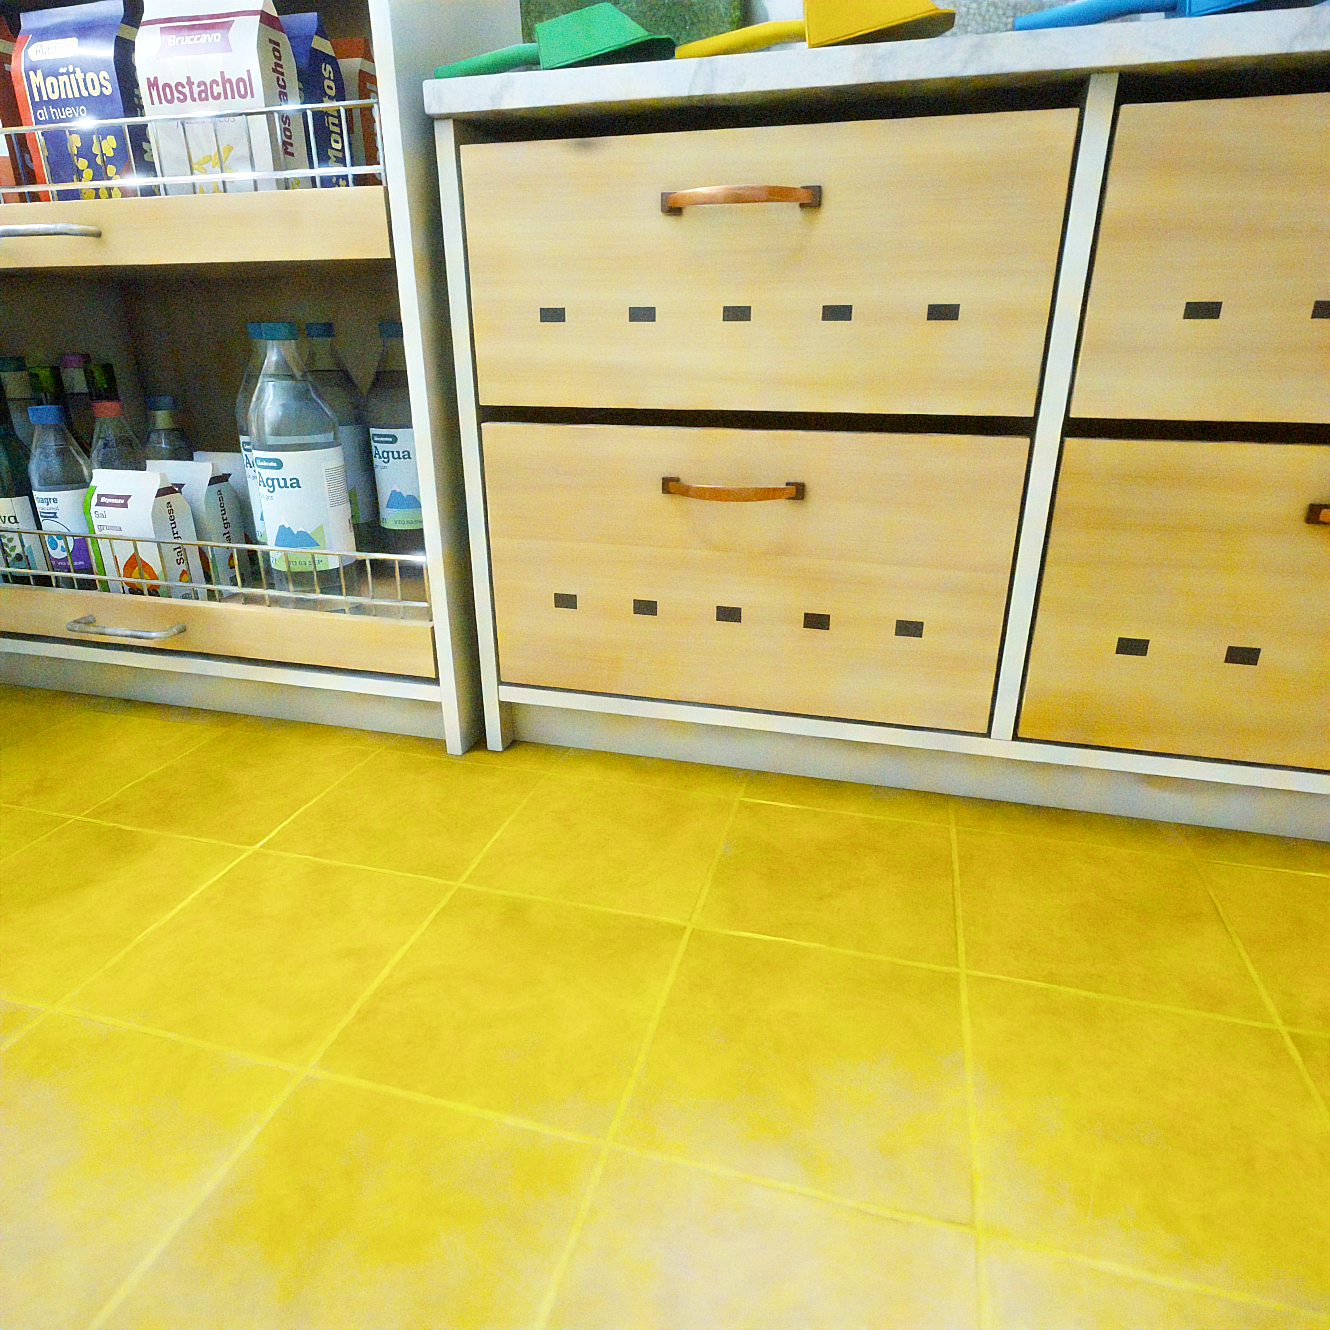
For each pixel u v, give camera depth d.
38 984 0.613
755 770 0.904
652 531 0.810
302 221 0.773
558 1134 0.498
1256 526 0.676
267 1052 0.555
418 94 0.742
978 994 0.601
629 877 0.730
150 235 0.817
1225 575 0.694
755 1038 0.565
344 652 0.930
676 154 0.692
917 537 0.748
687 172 0.695
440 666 0.903
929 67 0.616
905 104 0.690
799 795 0.856
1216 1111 0.511
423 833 0.794
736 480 0.772
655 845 0.774
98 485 1.009
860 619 0.787
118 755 0.941
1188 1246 0.436
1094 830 0.795
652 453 0.783
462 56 0.805
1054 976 0.617
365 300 1.262
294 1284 0.421
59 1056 0.553
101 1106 0.517
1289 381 0.637
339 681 0.948
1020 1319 0.405
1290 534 0.672
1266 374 0.640
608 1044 0.560
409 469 1.126
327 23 1.141
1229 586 0.696
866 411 0.723
